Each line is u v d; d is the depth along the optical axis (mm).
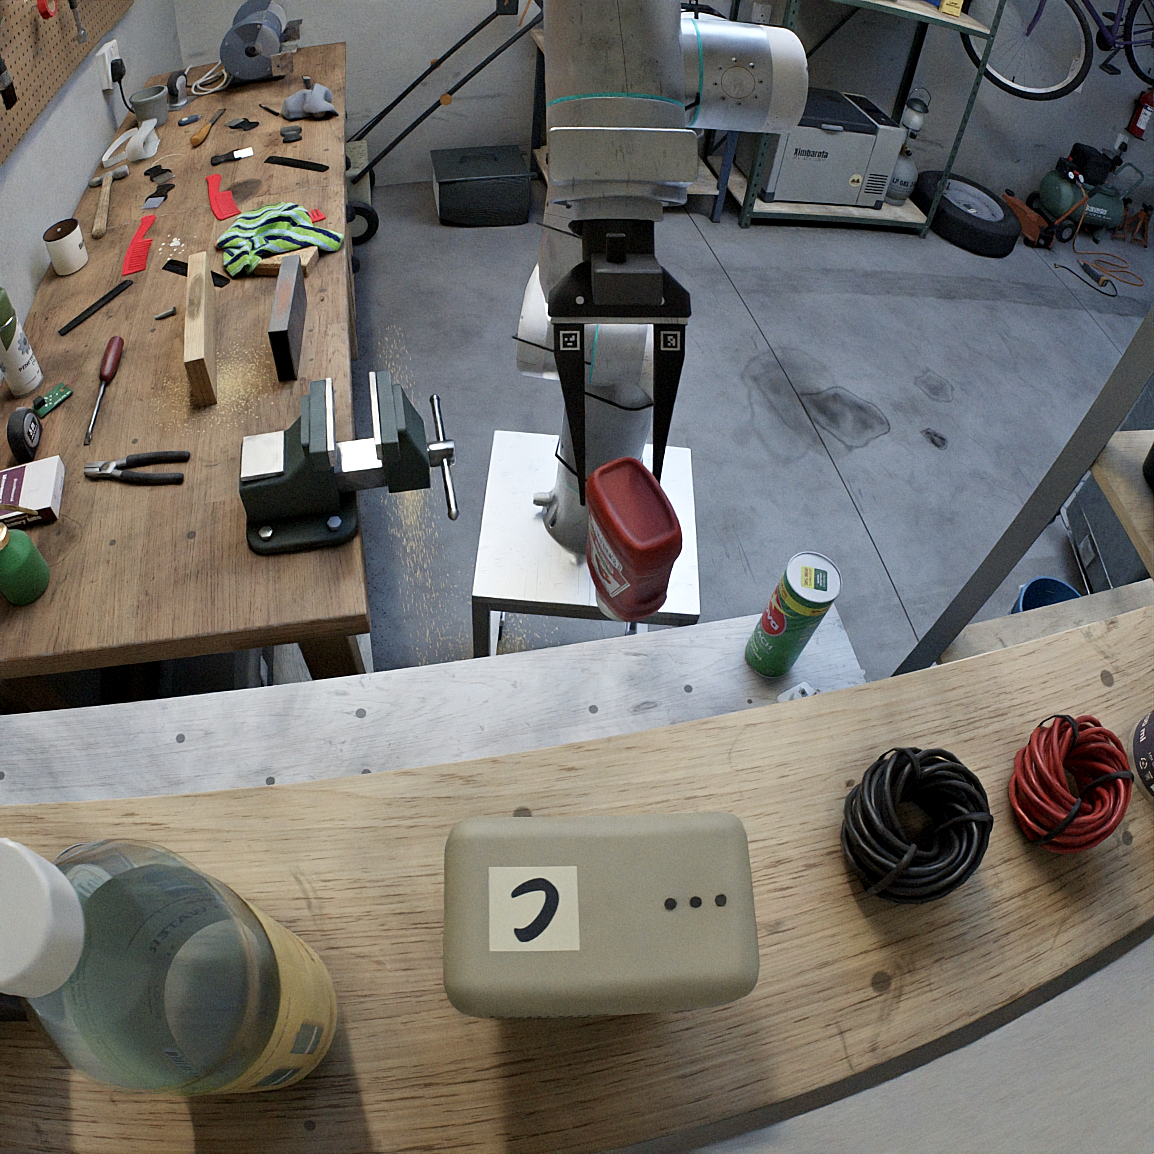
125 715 900
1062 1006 288
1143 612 459
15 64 1063
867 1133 217
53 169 1384
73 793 835
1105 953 379
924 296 2990
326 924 335
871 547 2209
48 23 1172
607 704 955
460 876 264
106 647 908
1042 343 2917
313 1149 273
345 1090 291
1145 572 1772
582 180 468
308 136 1676
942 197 3243
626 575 586
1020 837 368
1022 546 722
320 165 1576
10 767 841
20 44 1064
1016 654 435
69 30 1293
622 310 547
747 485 2308
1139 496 582
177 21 2301
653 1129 288
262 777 874
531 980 243
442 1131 284
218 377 1181
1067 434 2590
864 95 3120
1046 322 3022
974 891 352
